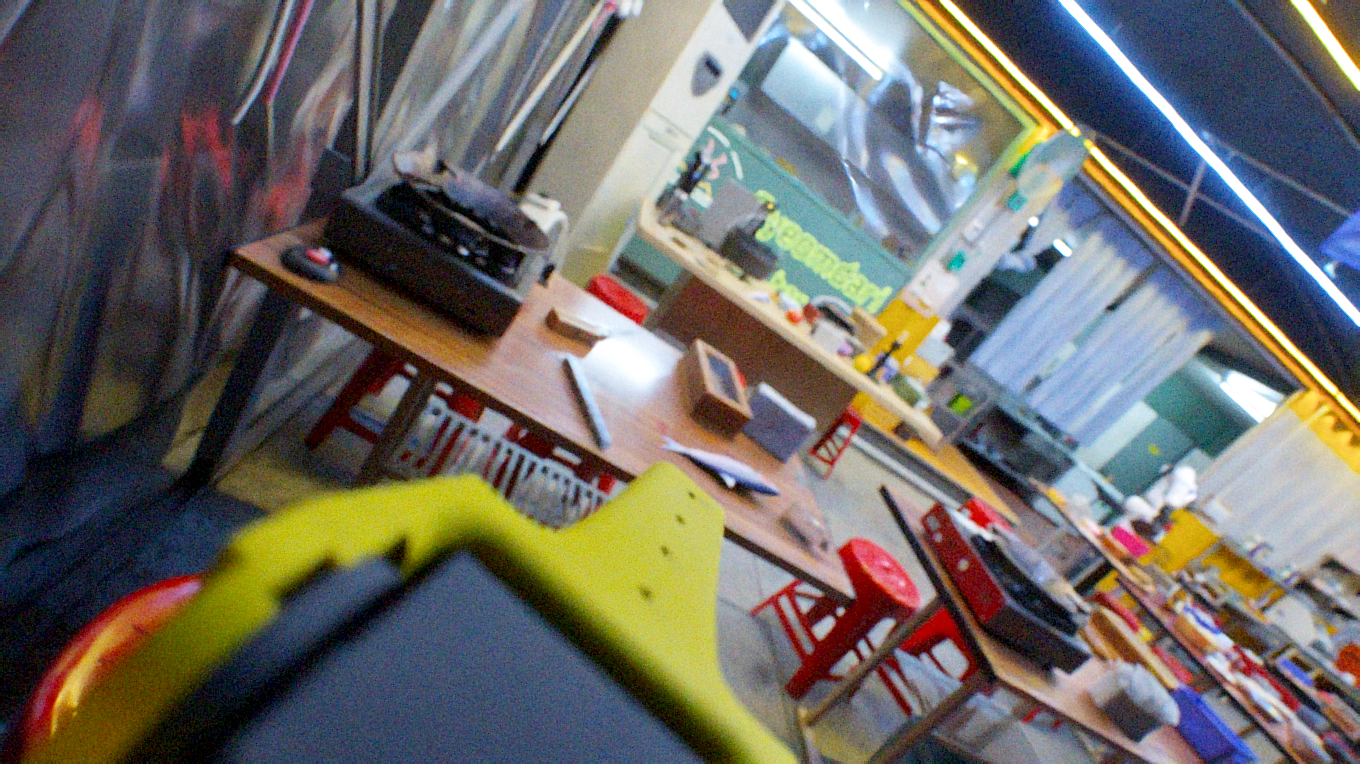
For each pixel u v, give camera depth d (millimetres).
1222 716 5551
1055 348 4873
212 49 2895
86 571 1047
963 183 7078
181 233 1918
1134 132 4090
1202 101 3501
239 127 2748
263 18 3102
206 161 2282
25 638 931
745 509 1055
